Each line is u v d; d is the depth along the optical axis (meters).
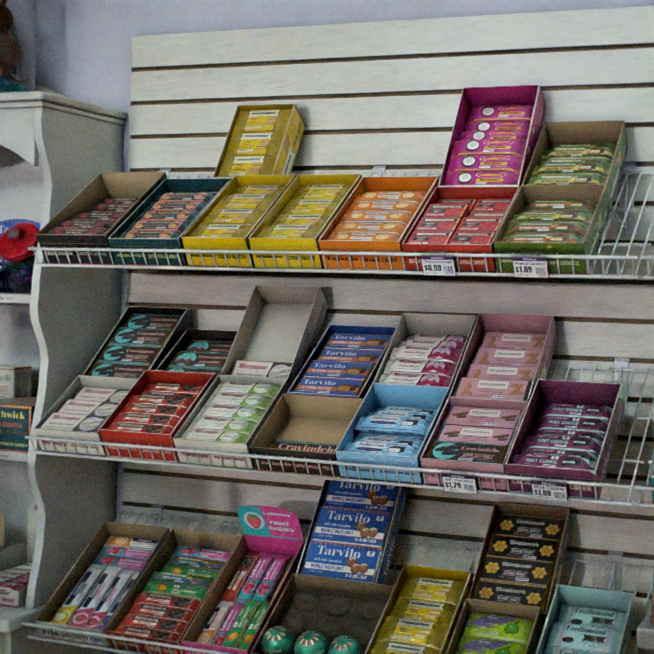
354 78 2.744
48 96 2.692
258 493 2.851
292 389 2.572
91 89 3.021
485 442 2.322
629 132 2.523
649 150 2.509
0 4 2.867
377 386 2.519
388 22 2.712
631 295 2.528
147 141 2.943
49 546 2.770
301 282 2.801
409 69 2.696
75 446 2.602
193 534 2.786
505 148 2.477
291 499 2.820
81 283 2.847
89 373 2.776
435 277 2.696
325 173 2.774
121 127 2.973
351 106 2.748
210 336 2.843
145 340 2.822
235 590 2.641
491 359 2.539
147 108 2.942
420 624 2.402
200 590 2.637
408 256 2.315
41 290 2.711
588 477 2.188
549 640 2.356
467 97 2.617
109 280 2.950
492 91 2.584
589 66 2.551
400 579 2.519
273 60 2.818
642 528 2.528
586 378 2.565
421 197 2.460
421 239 2.314
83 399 2.714
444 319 2.640
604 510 2.556
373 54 2.727
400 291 2.713
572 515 2.581
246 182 2.669
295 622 2.554
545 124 2.545
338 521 2.659
